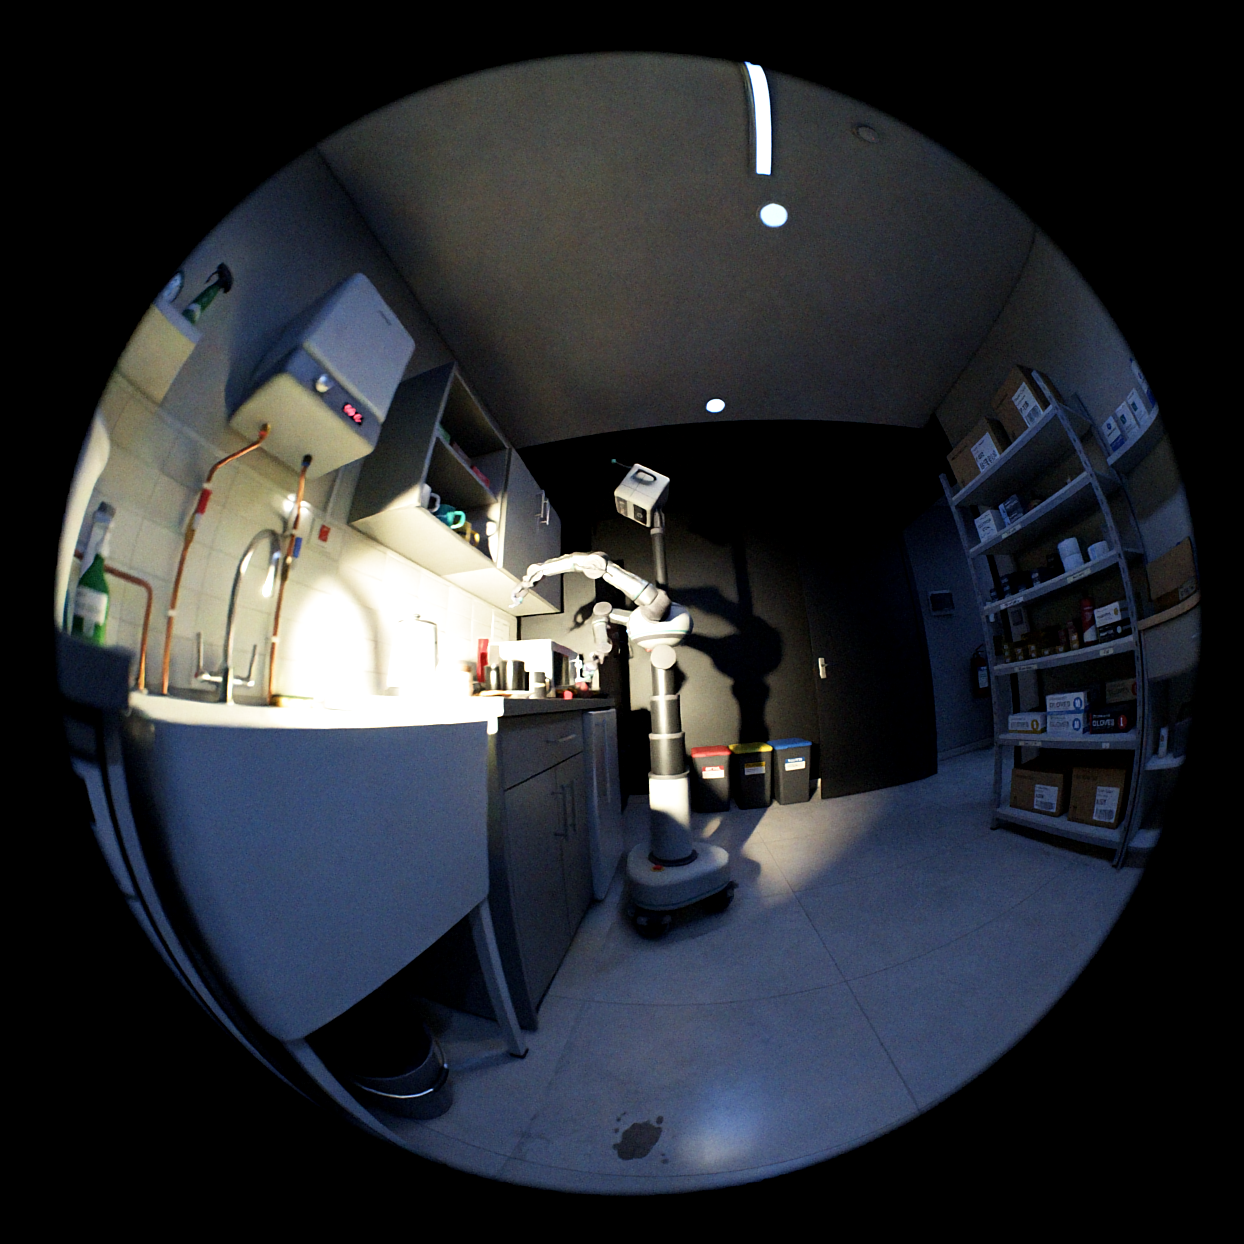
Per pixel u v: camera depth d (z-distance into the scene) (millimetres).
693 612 3062
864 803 1988
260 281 319
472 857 494
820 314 1211
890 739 2243
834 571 2582
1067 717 717
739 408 1953
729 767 2435
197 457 361
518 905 633
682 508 3209
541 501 1883
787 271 1013
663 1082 351
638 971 793
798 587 2974
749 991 639
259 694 565
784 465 2529
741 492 2941
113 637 183
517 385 1697
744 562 3089
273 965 115
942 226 474
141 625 261
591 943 953
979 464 1159
